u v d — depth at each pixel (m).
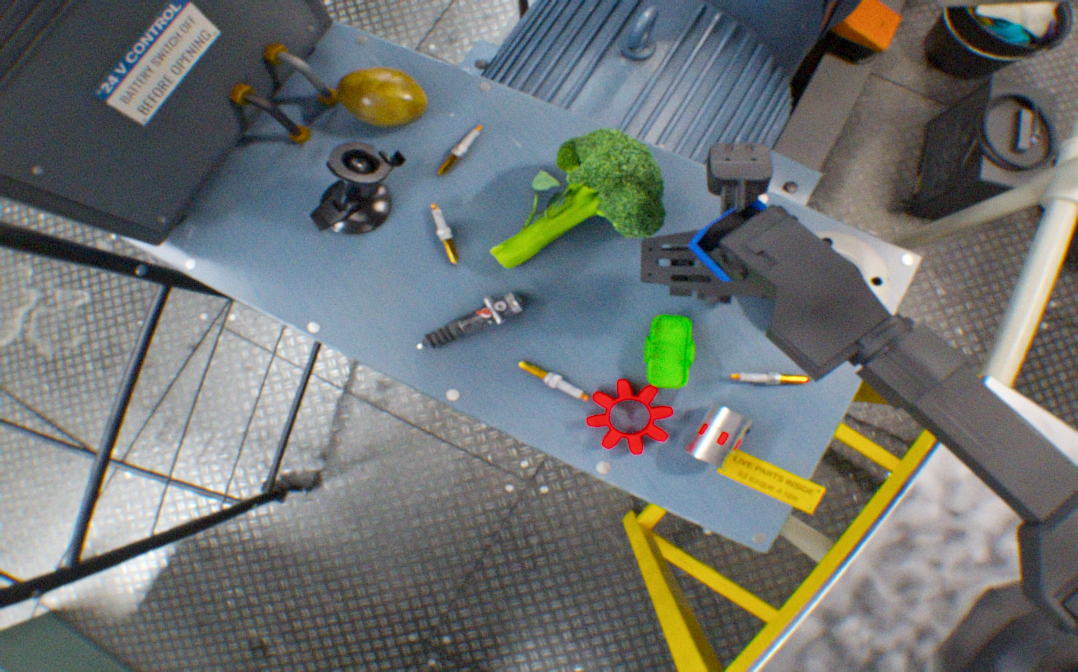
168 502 1.414
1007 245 1.460
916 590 0.523
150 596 1.360
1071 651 0.424
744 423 0.551
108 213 0.536
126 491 1.425
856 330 0.344
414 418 1.437
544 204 0.649
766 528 0.561
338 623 1.330
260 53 0.602
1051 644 0.435
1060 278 1.432
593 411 0.596
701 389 0.595
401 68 0.697
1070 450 0.544
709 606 1.302
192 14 0.496
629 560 1.337
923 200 1.431
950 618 0.514
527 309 0.623
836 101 1.415
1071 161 0.778
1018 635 0.476
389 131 0.679
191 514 1.405
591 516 1.364
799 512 1.341
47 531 1.407
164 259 0.657
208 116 0.586
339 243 0.650
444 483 1.398
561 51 0.927
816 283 0.361
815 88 1.426
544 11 1.025
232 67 0.578
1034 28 1.309
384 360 0.618
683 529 1.347
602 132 0.559
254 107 0.641
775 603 1.295
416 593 1.340
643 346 0.608
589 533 1.355
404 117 0.636
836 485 1.350
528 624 1.313
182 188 0.609
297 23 0.625
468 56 1.368
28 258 1.589
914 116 1.555
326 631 1.327
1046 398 1.365
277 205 0.665
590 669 1.281
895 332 0.335
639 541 1.117
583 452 0.587
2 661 1.056
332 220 0.635
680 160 0.653
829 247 0.367
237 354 1.495
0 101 0.385
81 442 1.459
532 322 0.620
